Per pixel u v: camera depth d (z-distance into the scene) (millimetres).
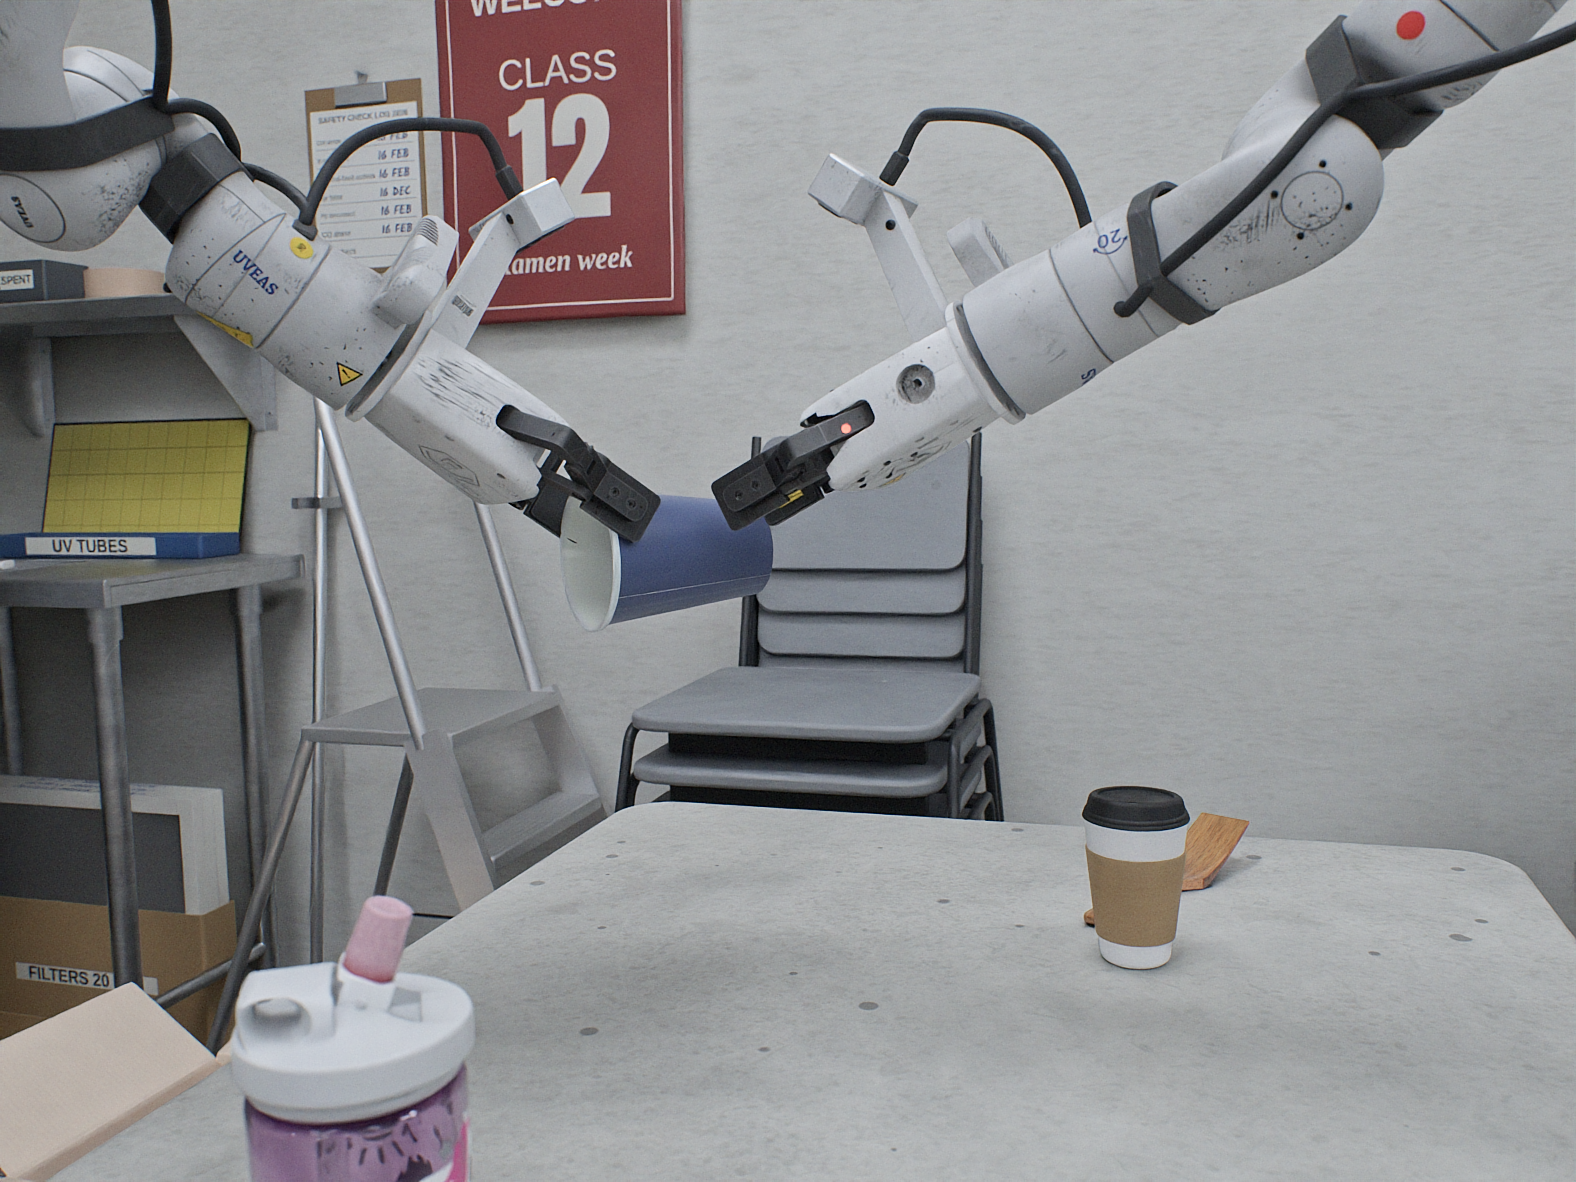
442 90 2221
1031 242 2001
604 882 1033
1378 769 1935
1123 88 1942
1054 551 2037
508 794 2352
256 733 2345
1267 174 608
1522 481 1844
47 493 2536
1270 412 1928
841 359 2102
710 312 2156
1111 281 669
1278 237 630
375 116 2288
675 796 1743
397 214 2295
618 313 2166
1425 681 1905
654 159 2127
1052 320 682
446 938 921
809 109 2077
